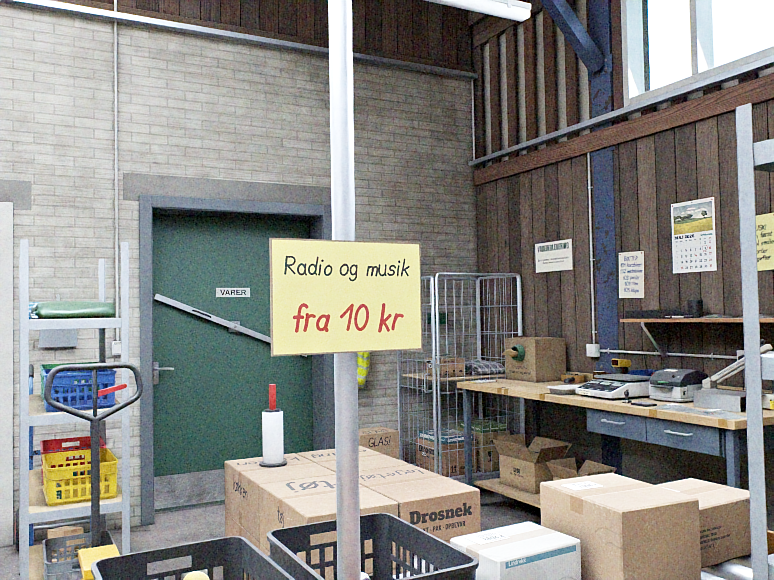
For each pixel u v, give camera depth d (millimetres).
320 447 5485
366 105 5676
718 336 4017
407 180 5825
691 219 4172
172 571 1466
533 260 5457
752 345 1395
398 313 974
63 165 4629
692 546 1649
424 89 5935
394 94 5799
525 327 5538
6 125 4485
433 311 5140
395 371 5704
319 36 5533
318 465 3491
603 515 1618
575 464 4573
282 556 1464
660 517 1614
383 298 965
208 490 5230
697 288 4142
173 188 4947
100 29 4767
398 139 5800
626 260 4616
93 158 4715
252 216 5379
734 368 3583
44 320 3120
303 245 914
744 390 3593
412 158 5855
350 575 930
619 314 4676
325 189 5480
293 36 5398
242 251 5421
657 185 4398
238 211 5157
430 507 2852
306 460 3616
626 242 4623
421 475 3236
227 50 5166
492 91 5930
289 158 5356
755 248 1389
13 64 4516
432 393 5856
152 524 4786
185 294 5210
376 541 1682
